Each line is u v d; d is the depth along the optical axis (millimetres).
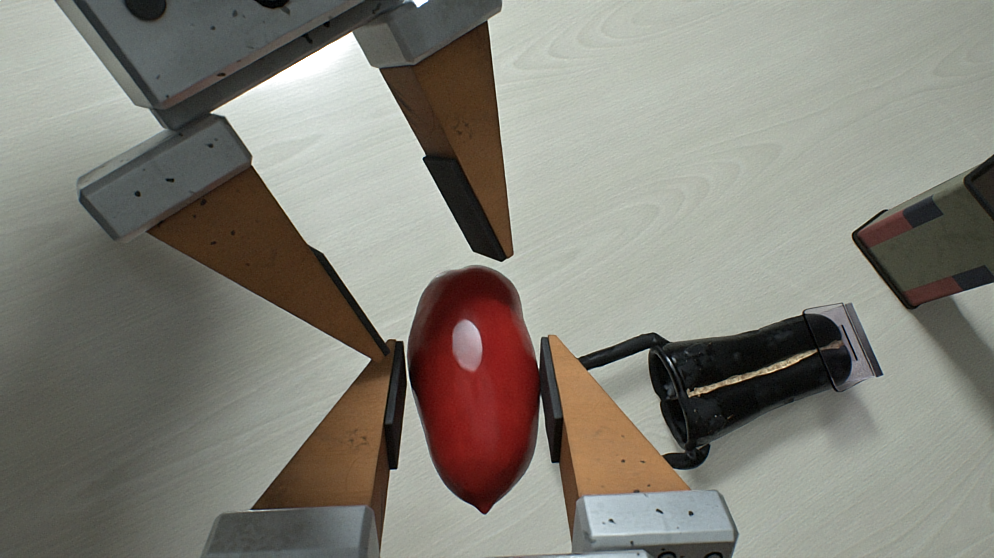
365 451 140
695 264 366
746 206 384
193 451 290
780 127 405
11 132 315
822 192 397
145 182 120
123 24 108
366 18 142
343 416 150
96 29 107
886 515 344
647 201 372
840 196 399
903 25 451
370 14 143
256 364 306
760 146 398
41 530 271
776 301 369
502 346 171
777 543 329
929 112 432
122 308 302
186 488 285
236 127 337
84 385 289
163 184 122
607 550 120
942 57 449
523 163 363
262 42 121
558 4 400
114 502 279
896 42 445
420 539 297
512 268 344
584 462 139
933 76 443
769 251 378
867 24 445
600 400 156
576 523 128
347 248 330
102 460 282
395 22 141
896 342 376
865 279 385
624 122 384
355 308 154
